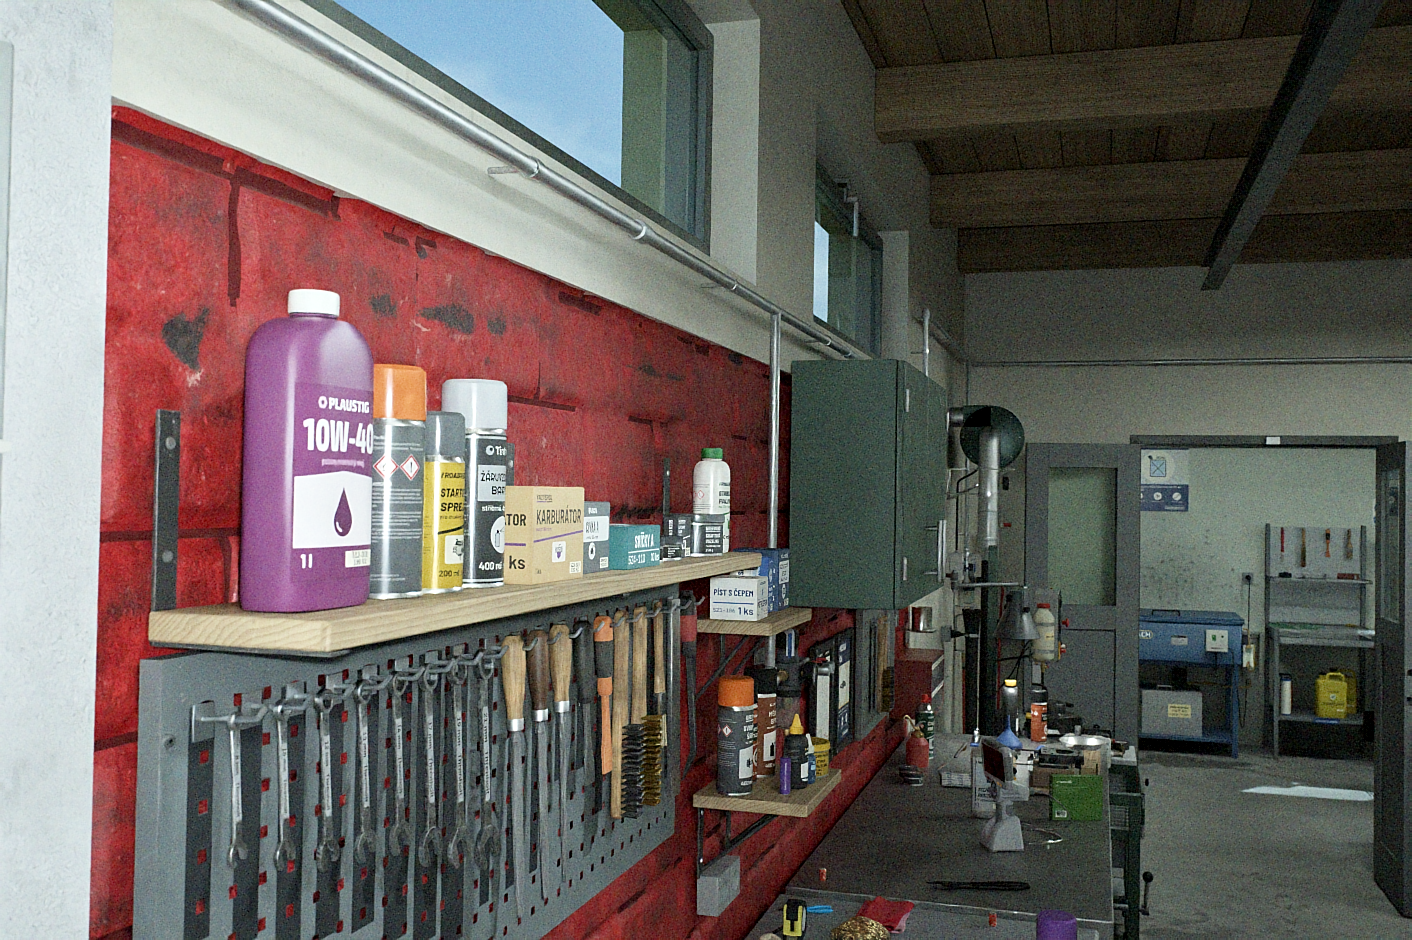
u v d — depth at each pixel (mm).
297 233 1125
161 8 951
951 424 5964
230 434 1043
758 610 2156
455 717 1289
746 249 2611
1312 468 9241
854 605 2850
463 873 1378
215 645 927
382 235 1283
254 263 1072
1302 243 5830
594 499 1796
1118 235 6066
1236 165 4893
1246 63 3631
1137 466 6292
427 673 1296
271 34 1078
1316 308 6145
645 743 1801
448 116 1240
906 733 4791
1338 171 4789
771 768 2360
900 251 4679
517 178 1535
